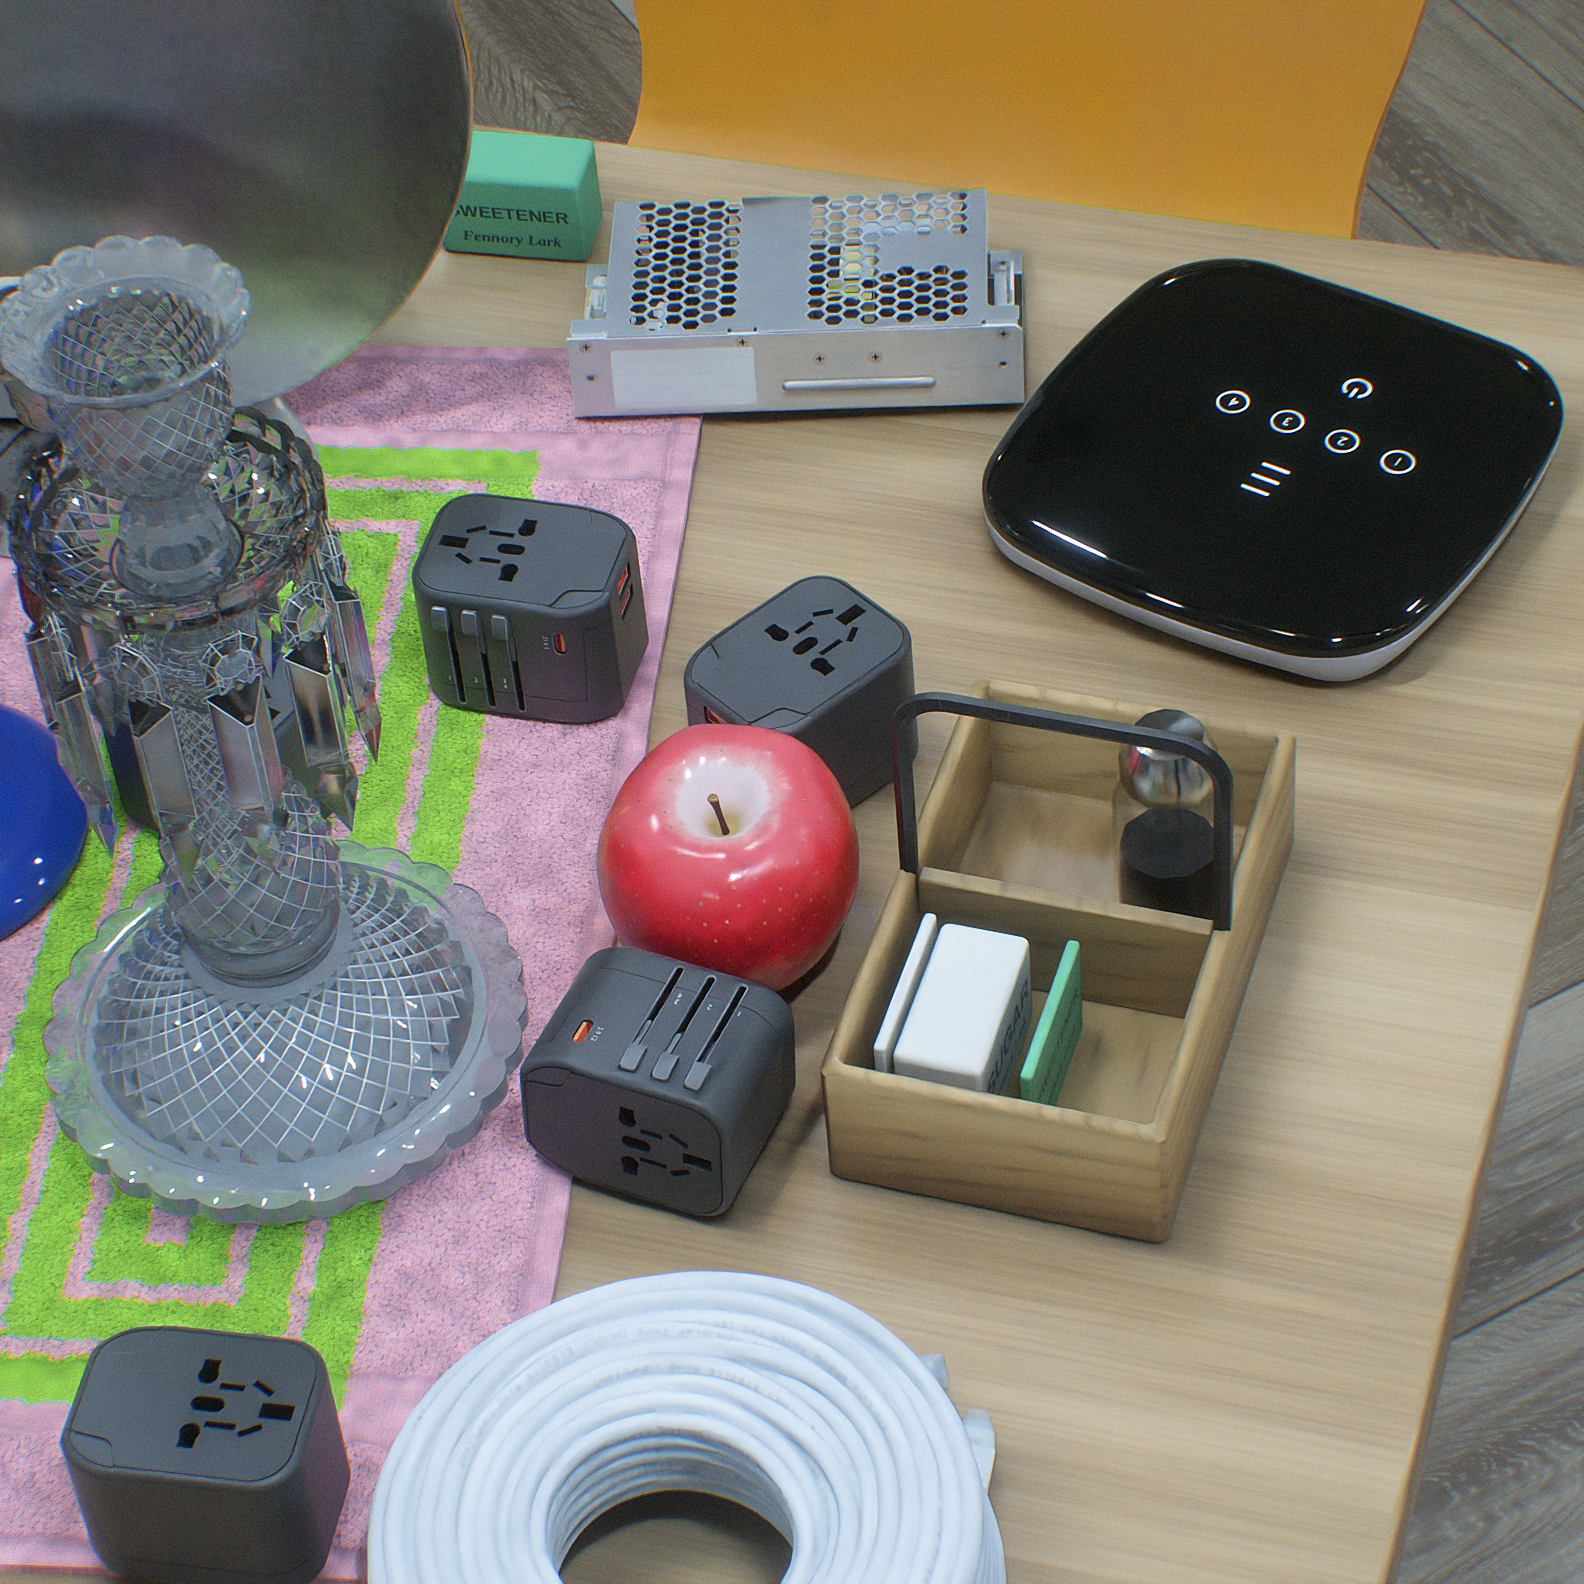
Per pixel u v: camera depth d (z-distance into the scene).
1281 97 2.011
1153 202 2.052
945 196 1.601
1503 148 2.827
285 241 1.517
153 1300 1.324
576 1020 1.321
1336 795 1.435
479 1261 1.325
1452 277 1.605
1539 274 1.602
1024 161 2.071
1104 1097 1.348
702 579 1.525
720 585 1.522
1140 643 1.489
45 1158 1.364
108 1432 1.225
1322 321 1.551
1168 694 1.472
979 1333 1.299
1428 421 1.512
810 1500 1.203
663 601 1.513
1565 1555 2.113
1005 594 1.509
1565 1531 2.122
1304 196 2.023
